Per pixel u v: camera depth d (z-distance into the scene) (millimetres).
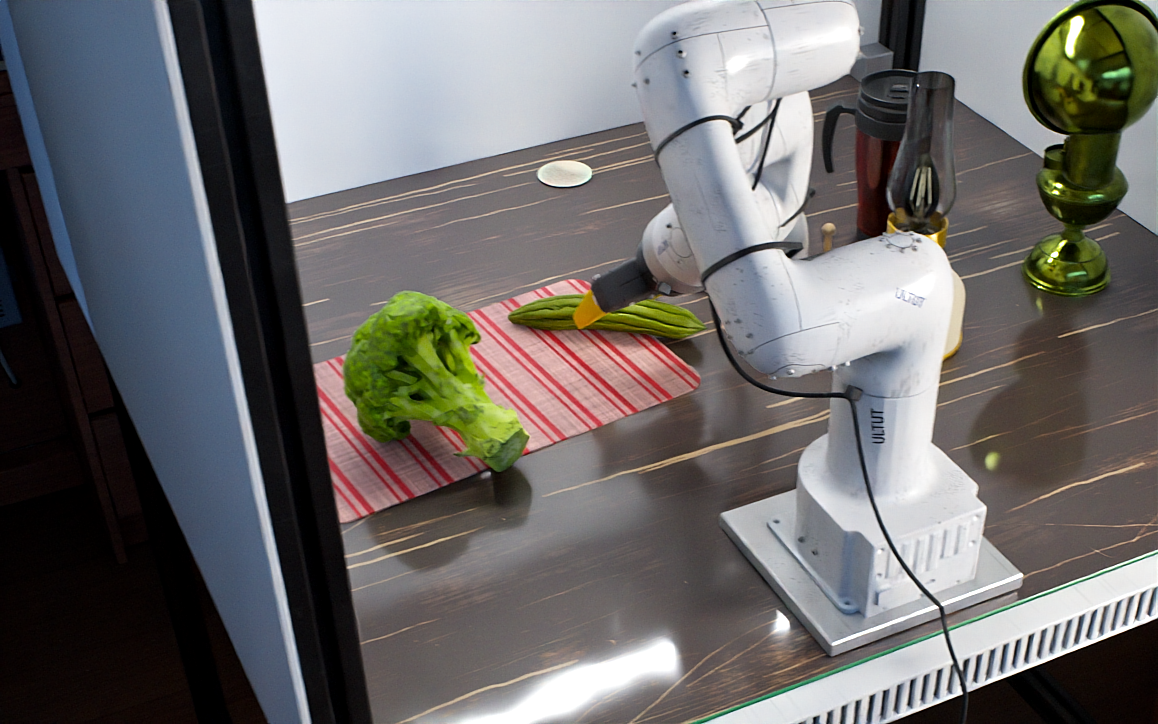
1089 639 1363
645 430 1515
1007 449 1490
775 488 1449
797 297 1137
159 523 1962
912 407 1235
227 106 801
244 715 2465
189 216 838
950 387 1565
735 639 1304
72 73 1120
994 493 1442
